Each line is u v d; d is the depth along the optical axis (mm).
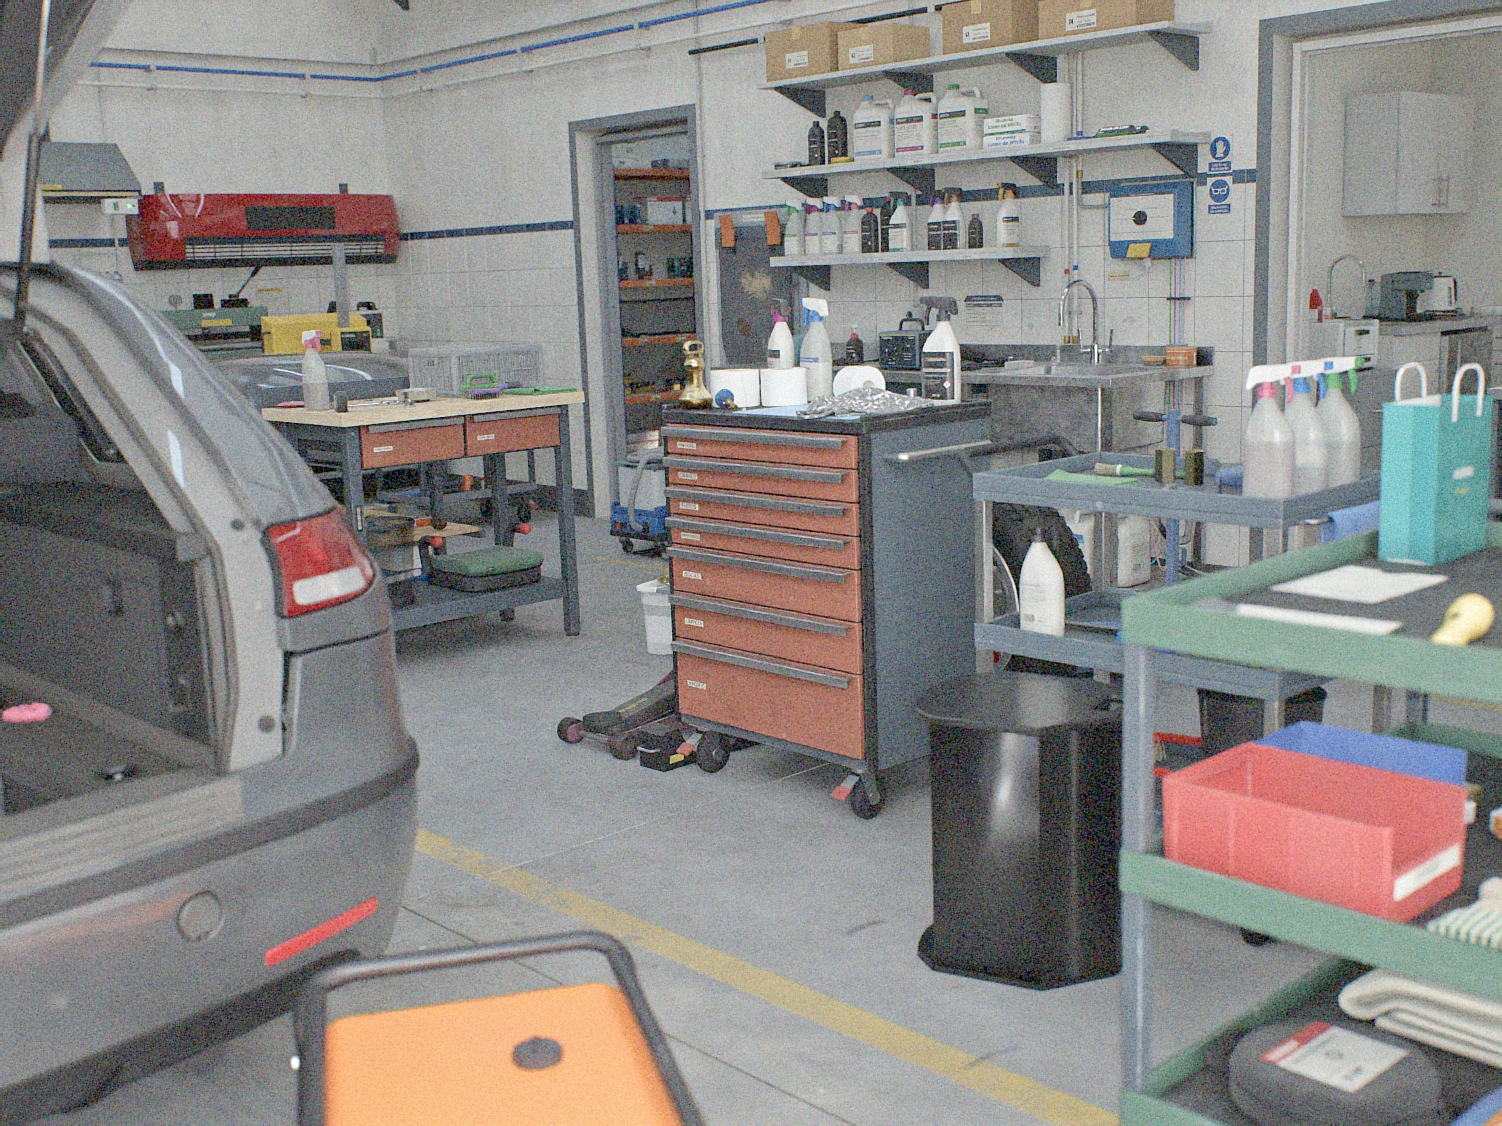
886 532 3807
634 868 3698
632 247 11376
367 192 9953
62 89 2416
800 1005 2983
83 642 2594
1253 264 5915
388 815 2456
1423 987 2320
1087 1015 2902
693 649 4210
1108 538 3773
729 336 7915
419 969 2148
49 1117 2678
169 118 9083
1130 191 6115
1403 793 2078
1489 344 8807
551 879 3649
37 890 2024
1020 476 3555
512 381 5788
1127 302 6324
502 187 9180
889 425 3769
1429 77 9302
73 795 2288
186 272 9241
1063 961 3007
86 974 2071
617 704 5105
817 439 3773
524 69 8758
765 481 3965
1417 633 1965
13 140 2447
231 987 2268
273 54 9391
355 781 2402
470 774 4442
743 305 7812
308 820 2315
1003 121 6304
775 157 7591
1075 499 3278
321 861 2340
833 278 7435
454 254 9623
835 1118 2584
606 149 8709
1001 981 3032
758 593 4042
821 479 3782
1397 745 2243
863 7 7073
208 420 2414
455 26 9282
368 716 2471
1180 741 3618
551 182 8848
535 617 6447
